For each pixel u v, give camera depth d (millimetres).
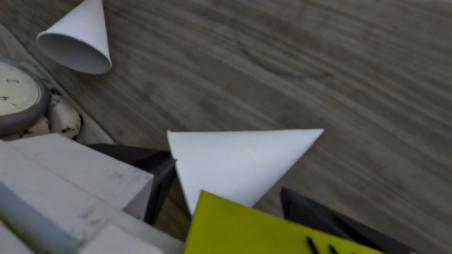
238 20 127
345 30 94
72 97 235
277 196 112
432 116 72
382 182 83
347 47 93
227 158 89
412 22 76
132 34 178
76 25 150
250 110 122
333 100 97
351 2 92
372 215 84
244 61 125
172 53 155
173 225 151
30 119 154
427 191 72
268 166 88
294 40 109
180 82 150
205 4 140
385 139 83
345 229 51
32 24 286
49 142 59
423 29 74
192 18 145
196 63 143
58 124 191
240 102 126
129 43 179
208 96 138
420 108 75
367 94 88
